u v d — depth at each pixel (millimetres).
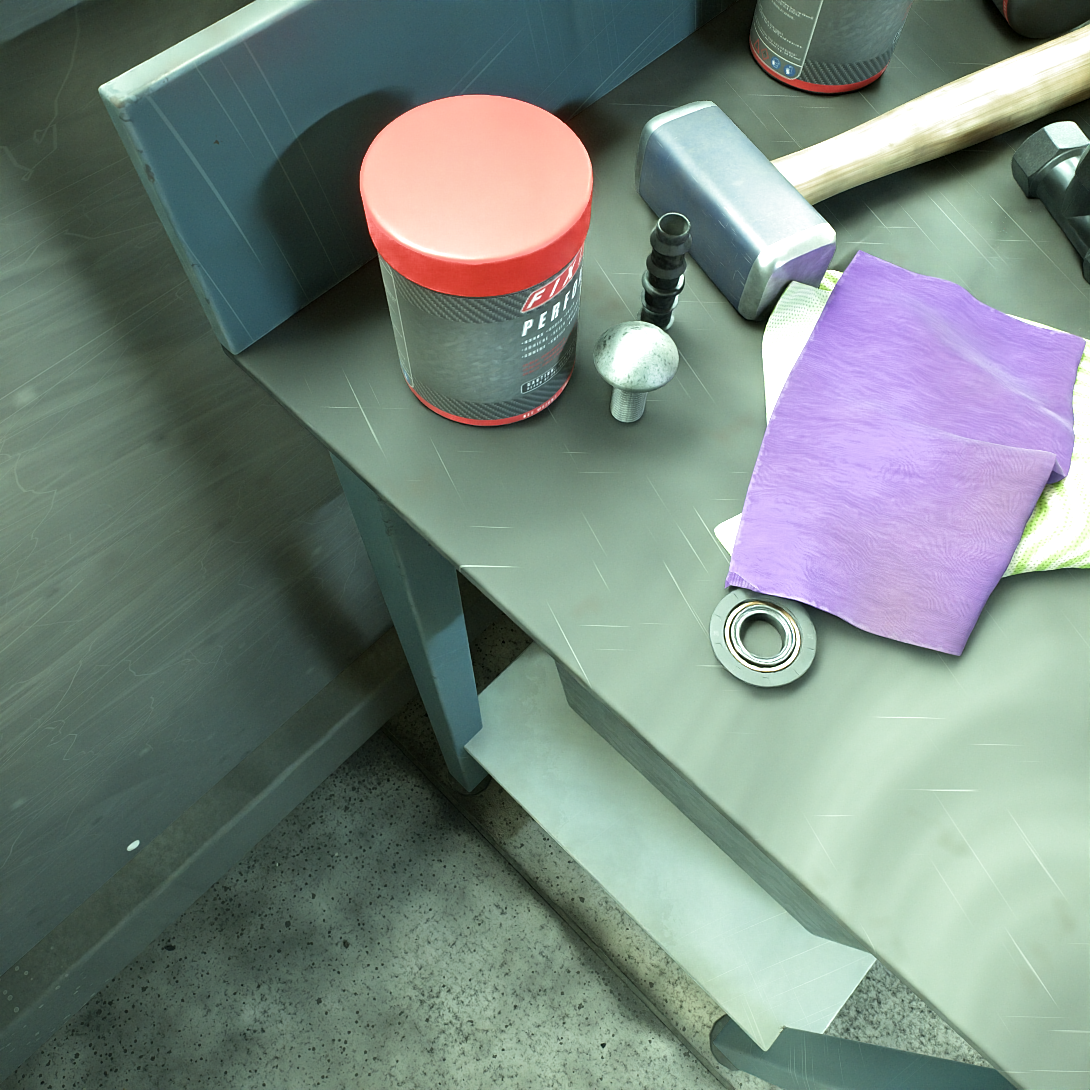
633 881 897
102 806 873
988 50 469
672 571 333
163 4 410
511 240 276
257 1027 1052
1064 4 454
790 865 289
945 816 296
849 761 304
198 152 294
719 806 297
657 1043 1054
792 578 317
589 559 335
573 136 296
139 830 972
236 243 331
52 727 722
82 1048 1038
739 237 358
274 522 768
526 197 284
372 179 286
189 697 860
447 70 354
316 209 350
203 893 1114
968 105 408
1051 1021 271
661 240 330
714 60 460
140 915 996
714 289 393
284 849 1139
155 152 282
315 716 1084
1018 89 415
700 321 385
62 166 424
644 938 1103
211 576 750
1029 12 453
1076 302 395
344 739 1123
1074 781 302
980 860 291
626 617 325
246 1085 1026
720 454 356
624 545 337
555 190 285
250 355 372
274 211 335
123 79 268
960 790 300
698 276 396
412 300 301
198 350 569
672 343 329
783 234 355
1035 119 432
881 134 398
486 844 1147
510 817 1163
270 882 1121
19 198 419
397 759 1192
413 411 362
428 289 289
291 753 1063
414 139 294
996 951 279
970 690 316
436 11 330
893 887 286
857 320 378
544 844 1149
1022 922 283
